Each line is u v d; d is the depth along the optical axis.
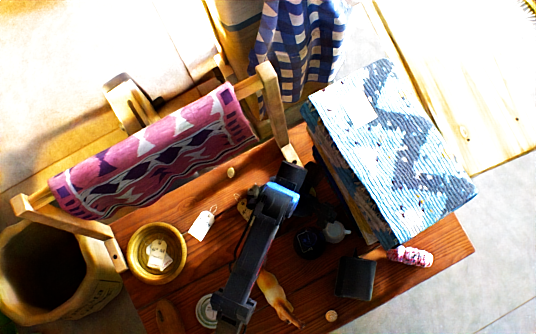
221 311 1.420
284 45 1.504
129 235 1.793
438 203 1.342
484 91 1.749
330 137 1.408
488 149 1.713
